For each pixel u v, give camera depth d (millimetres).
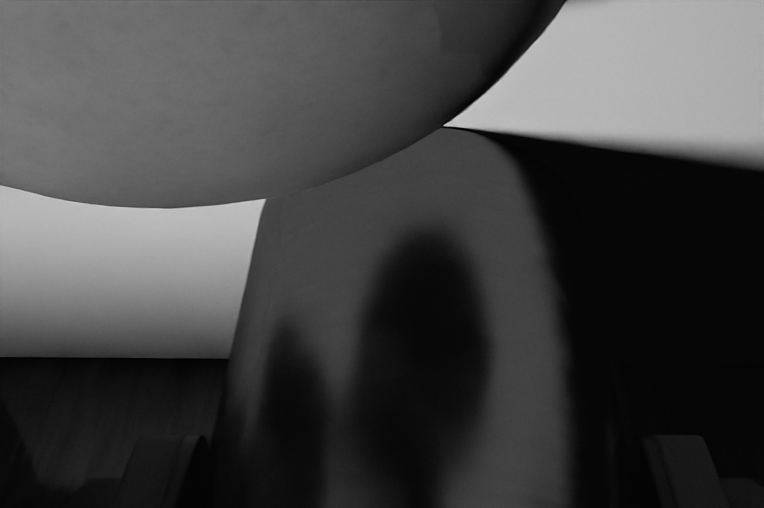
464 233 127
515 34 73
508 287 121
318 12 60
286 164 73
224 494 106
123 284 172
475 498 96
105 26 58
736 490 115
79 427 175
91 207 160
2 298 175
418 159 140
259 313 128
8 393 182
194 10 58
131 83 61
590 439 109
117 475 167
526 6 71
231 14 59
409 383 107
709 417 174
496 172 140
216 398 180
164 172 70
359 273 122
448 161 139
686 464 114
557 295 126
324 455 101
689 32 135
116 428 175
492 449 101
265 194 80
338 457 100
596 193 155
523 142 148
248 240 164
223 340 181
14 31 58
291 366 114
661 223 159
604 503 103
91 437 174
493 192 136
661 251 163
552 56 138
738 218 157
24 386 183
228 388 124
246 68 62
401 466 98
